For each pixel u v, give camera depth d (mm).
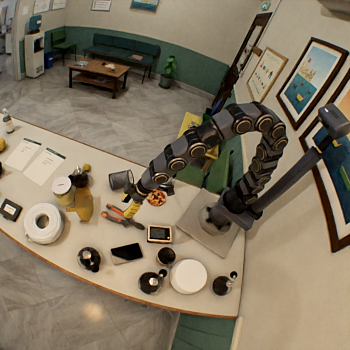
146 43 3084
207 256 773
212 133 364
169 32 2902
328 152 505
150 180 446
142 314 1245
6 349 514
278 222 699
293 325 356
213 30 2690
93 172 861
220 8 2296
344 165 414
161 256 615
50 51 3017
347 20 273
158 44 3137
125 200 566
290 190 693
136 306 1276
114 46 3205
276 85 1074
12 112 2062
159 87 3522
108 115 2556
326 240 413
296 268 489
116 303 1245
